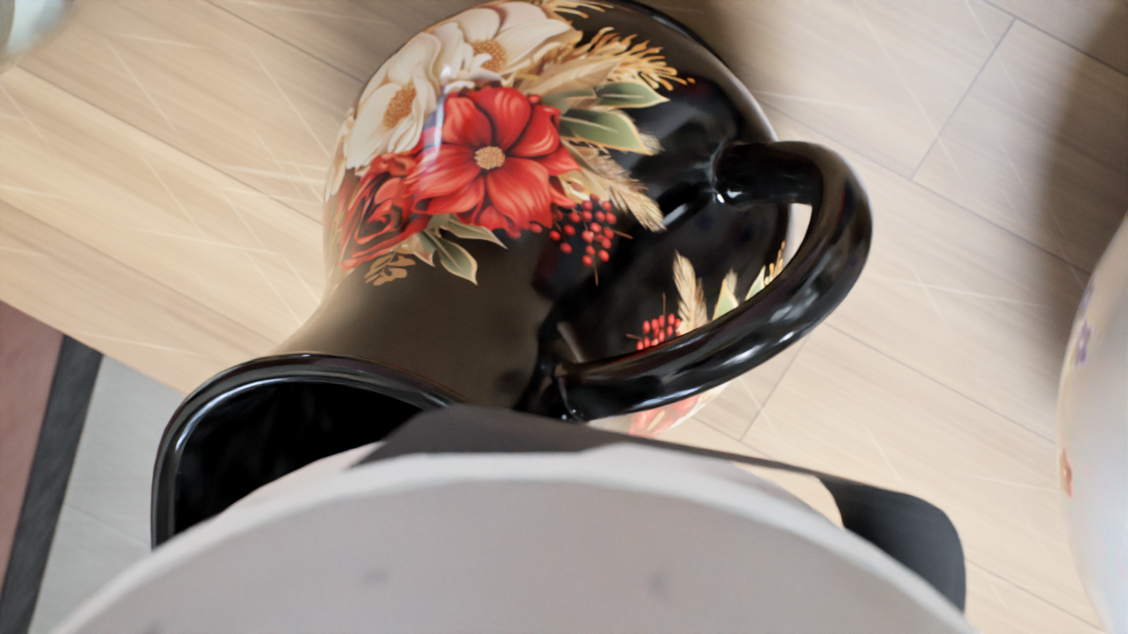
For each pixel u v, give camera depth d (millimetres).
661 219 257
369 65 339
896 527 133
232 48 346
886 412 351
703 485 81
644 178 256
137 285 392
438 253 235
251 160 361
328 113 348
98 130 369
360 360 194
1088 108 300
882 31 303
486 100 260
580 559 68
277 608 66
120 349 406
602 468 81
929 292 332
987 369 338
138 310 397
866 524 135
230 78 351
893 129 314
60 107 368
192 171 368
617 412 214
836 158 230
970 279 327
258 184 365
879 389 348
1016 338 332
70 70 361
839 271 205
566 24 270
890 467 359
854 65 309
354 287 233
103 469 1518
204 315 391
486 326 219
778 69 313
